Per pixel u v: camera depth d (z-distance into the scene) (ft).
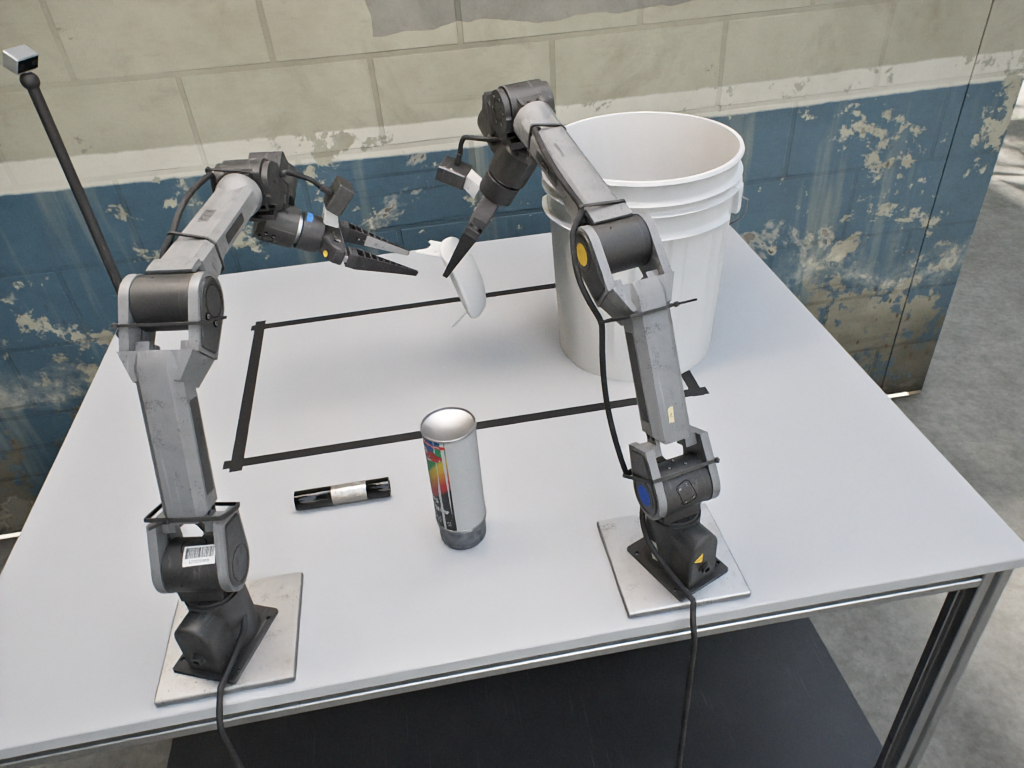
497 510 3.499
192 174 5.719
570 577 3.173
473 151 5.969
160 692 2.828
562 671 5.033
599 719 4.759
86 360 6.462
